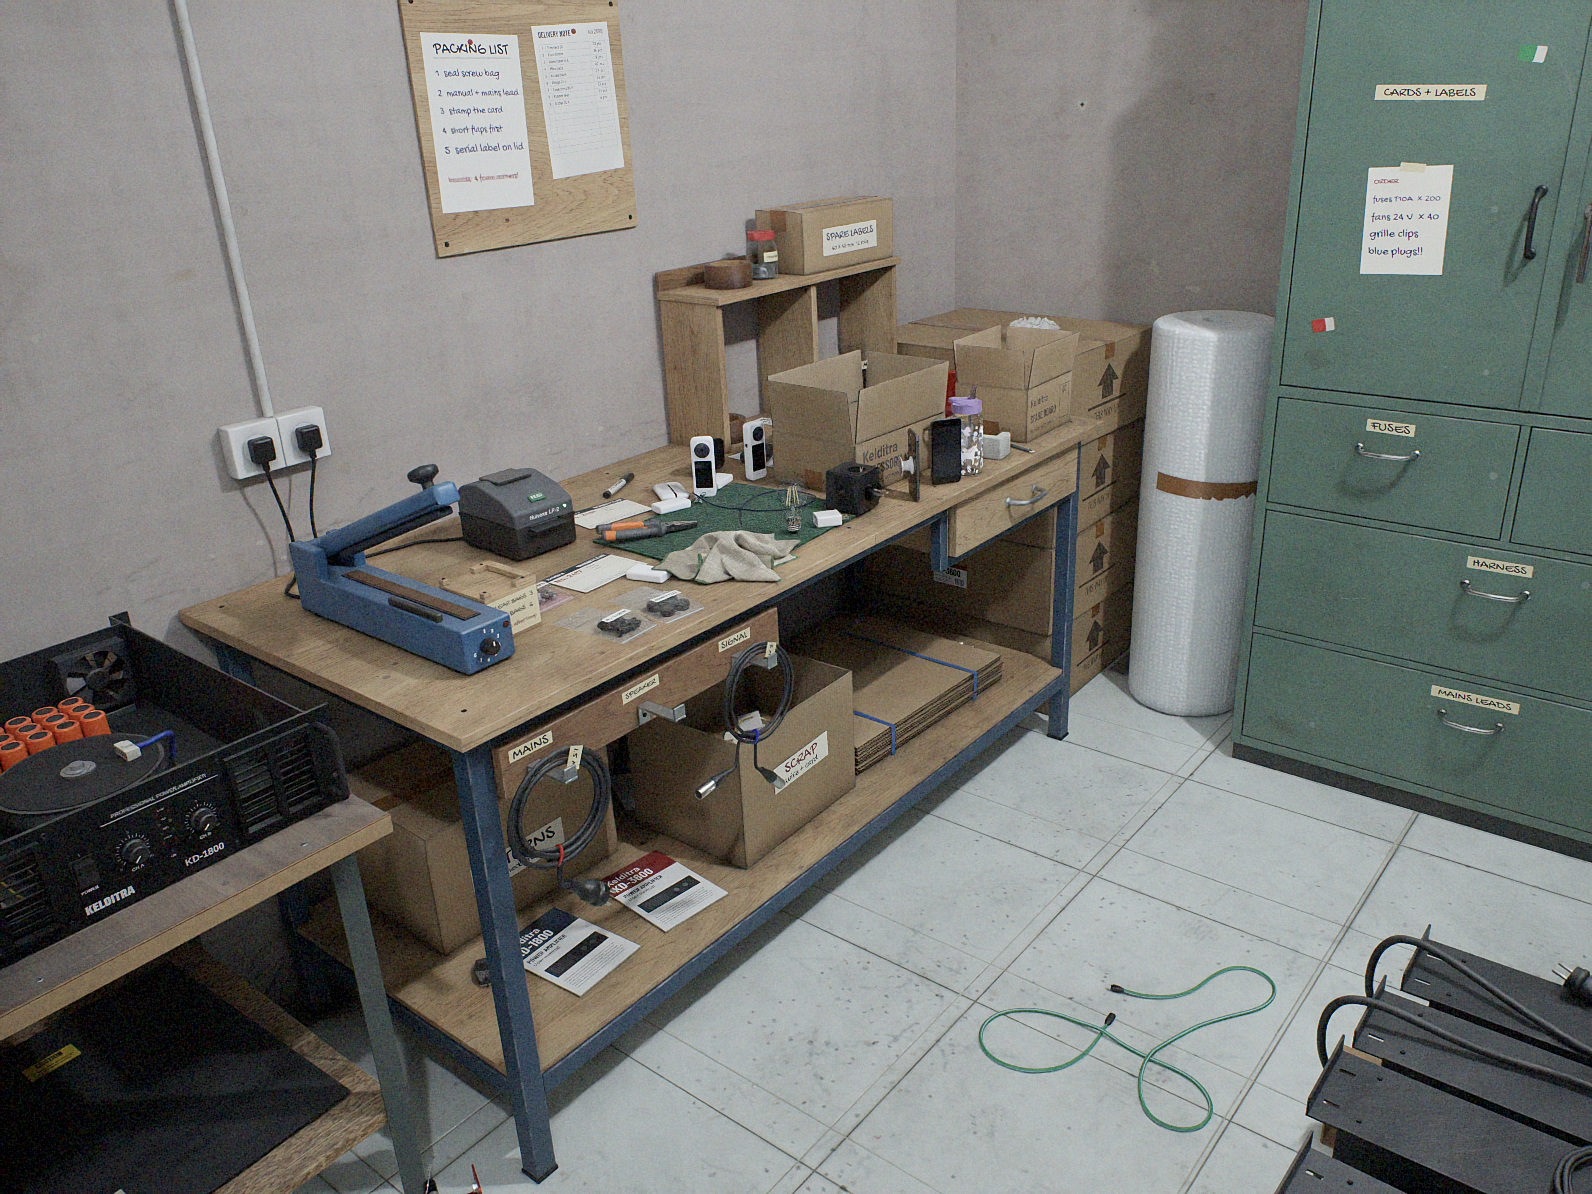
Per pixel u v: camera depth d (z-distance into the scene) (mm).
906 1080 2213
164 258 1985
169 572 2100
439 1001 2144
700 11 2756
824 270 2993
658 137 2740
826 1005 2400
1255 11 3017
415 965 2235
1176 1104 2137
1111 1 3223
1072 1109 2136
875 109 3311
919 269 3630
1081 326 3433
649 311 2831
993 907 2659
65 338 1898
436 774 2364
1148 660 3387
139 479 2029
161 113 1936
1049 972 2461
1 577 1900
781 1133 2114
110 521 2007
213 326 2069
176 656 1808
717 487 2604
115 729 1858
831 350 3387
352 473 2330
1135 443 3502
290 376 2193
